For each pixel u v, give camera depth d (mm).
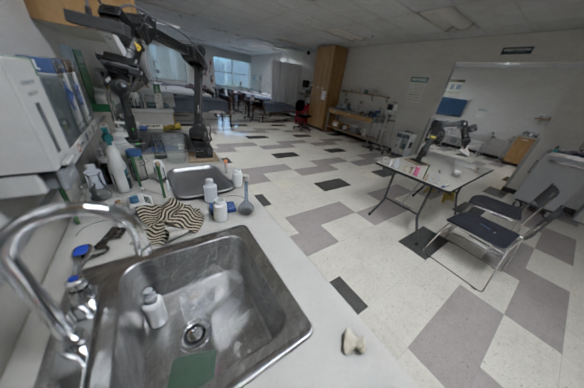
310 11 3807
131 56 594
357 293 1541
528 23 3064
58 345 334
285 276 555
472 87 6895
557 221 3087
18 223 241
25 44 654
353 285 1601
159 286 595
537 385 1153
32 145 382
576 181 2785
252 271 615
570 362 1287
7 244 243
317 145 5405
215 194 814
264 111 7179
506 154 6096
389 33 4449
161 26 7164
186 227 655
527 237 1445
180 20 5906
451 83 7344
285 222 2221
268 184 2992
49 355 348
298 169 3680
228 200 860
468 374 1160
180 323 552
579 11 2554
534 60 3407
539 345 1359
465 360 1222
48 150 401
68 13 470
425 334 1330
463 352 1261
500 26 3304
